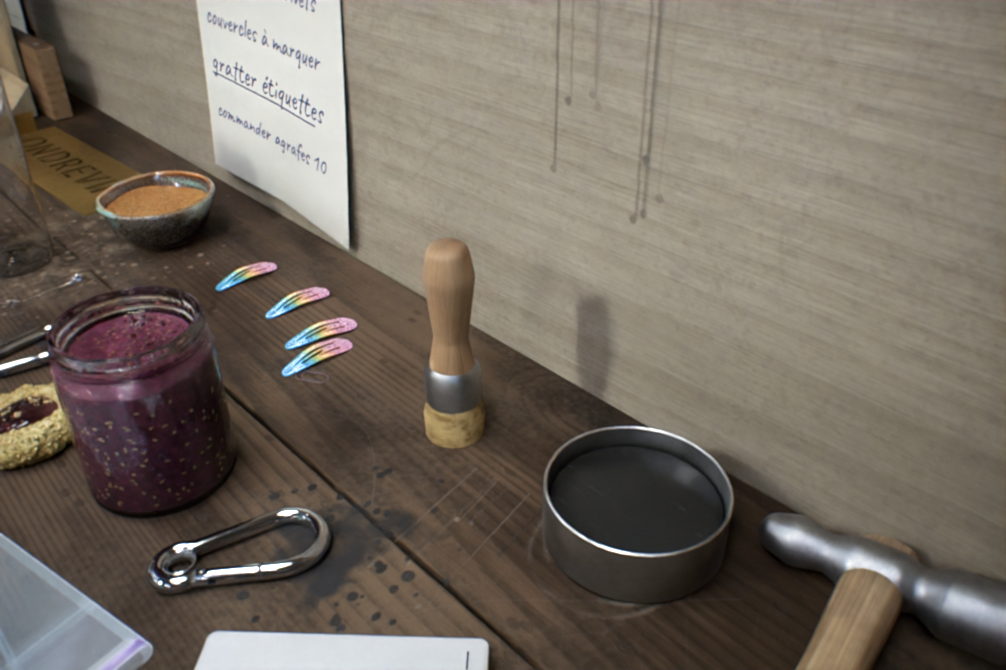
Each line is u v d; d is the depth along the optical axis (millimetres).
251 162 704
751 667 339
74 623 361
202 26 683
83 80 953
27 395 473
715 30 351
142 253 649
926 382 339
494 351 531
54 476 438
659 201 405
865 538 364
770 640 350
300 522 404
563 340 498
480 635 354
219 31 666
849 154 329
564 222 460
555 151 444
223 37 664
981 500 341
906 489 364
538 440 458
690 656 344
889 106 311
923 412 345
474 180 504
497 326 541
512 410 480
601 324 468
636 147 405
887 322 342
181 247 656
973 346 320
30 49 881
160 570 375
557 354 506
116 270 626
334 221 632
